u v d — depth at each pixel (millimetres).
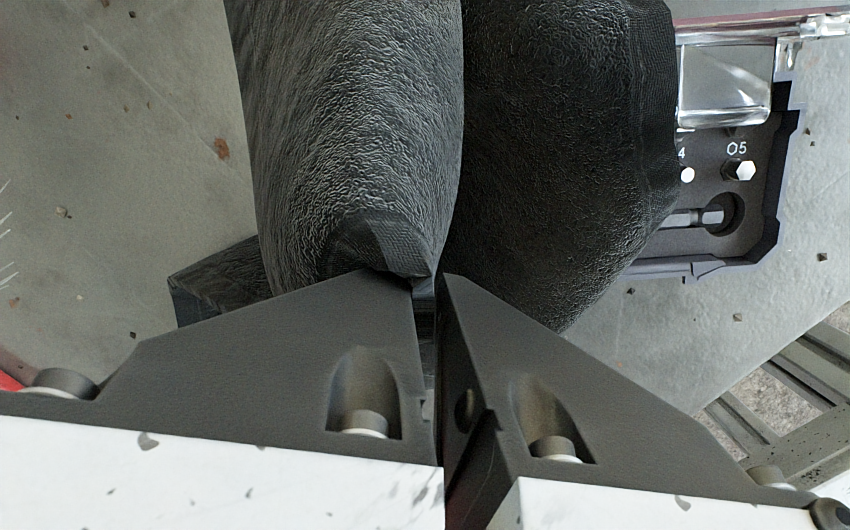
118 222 240
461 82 141
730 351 280
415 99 119
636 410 78
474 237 222
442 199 121
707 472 67
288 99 136
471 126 187
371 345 76
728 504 60
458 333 90
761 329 276
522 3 148
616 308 268
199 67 218
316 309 82
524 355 85
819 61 229
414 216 102
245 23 184
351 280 96
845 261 264
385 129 109
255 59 176
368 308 87
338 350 72
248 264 207
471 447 76
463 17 159
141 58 215
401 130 111
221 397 57
